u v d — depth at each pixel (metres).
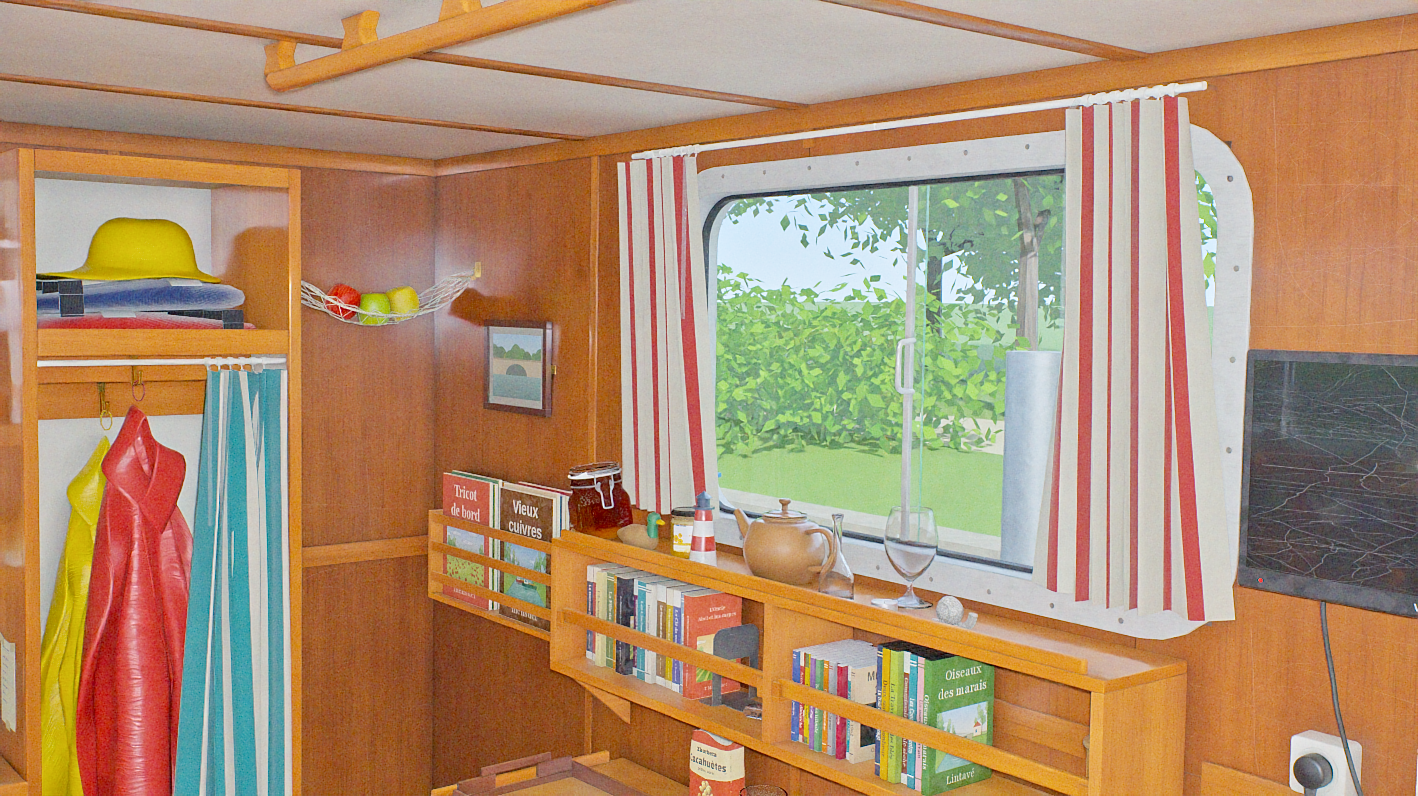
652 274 2.522
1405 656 1.568
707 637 2.393
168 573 2.681
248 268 2.818
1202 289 1.724
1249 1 1.491
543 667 2.986
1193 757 1.778
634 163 2.534
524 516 2.913
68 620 2.836
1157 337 1.750
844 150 2.236
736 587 2.199
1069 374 1.845
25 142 2.747
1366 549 1.507
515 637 3.074
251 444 2.602
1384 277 1.574
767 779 2.424
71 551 2.818
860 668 2.059
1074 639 1.879
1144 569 1.762
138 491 2.621
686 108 2.363
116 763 2.597
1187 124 1.707
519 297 3.023
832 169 2.252
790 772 2.371
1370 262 1.586
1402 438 1.474
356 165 3.175
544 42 1.787
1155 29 1.644
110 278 2.544
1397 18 1.551
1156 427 1.758
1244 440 1.614
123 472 2.613
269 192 2.722
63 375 2.600
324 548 3.182
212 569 2.579
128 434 2.640
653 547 2.463
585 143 2.799
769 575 2.196
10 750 2.491
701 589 2.435
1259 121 1.685
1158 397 1.758
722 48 1.806
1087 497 1.834
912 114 2.113
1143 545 1.759
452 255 3.250
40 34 1.802
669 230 2.483
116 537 2.646
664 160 2.469
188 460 2.977
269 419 2.654
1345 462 1.522
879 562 2.193
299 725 2.702
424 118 2.554
